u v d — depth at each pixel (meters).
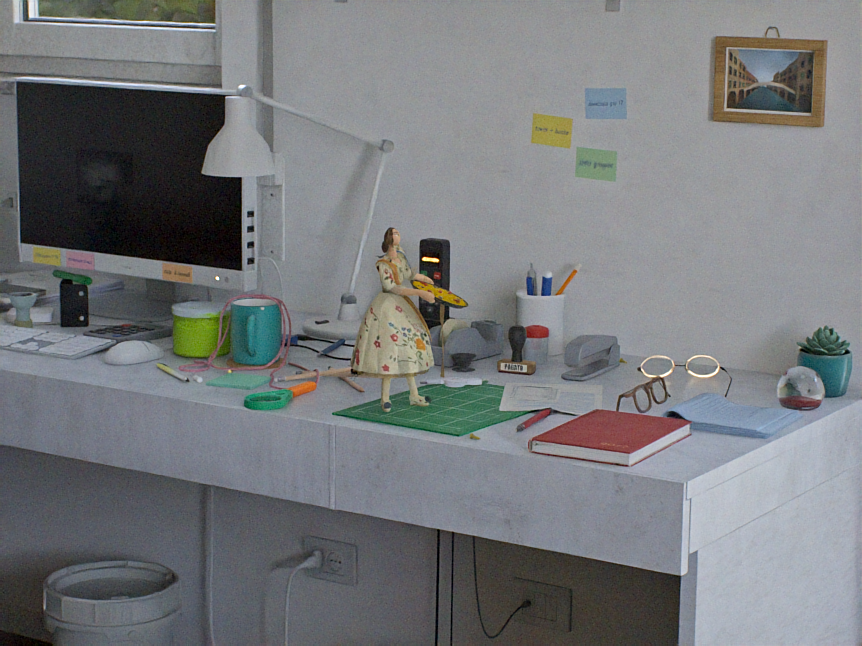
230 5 3.780
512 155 3.499
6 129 4.134
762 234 3.268
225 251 3.613
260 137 3.443
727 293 3.317
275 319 3.292
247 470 3.021
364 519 3.786
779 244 3.255
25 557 4.285
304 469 2.962
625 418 2.887
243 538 3.952
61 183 3.811
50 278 4.002
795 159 3.219
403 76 3.596
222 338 3.372
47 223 3.846
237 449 3.025
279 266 3.807
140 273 3.735
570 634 3.577
